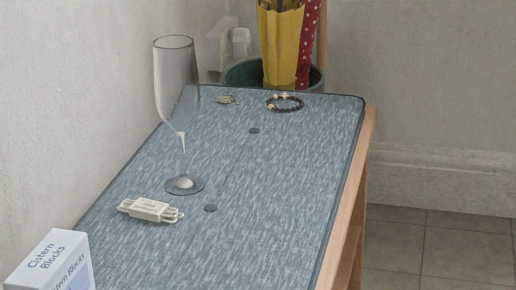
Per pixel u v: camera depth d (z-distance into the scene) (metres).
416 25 1.722
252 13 1.804
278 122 1.244
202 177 1.090
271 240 0.945
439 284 1.642
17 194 0.958
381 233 1.819
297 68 1.558
